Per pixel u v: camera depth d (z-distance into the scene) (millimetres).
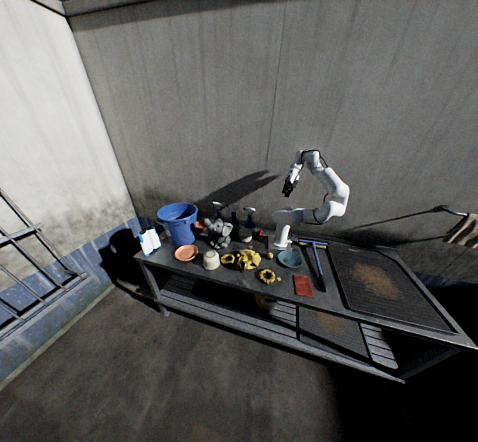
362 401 1028
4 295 972
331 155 1007
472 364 1212
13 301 1014
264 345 1289
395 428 932
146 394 1022
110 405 972
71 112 1134
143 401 994
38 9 902
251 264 1033
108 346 1238
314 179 1108
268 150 1096
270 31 805
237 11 800
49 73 995
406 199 1012
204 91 1023
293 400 1025
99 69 1133
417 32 680
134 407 971
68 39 1048
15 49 854
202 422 931
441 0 623
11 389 1005
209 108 1066
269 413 973
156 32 935
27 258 1046
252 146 1112
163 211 1148
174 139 1246
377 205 1079
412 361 872
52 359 1150
